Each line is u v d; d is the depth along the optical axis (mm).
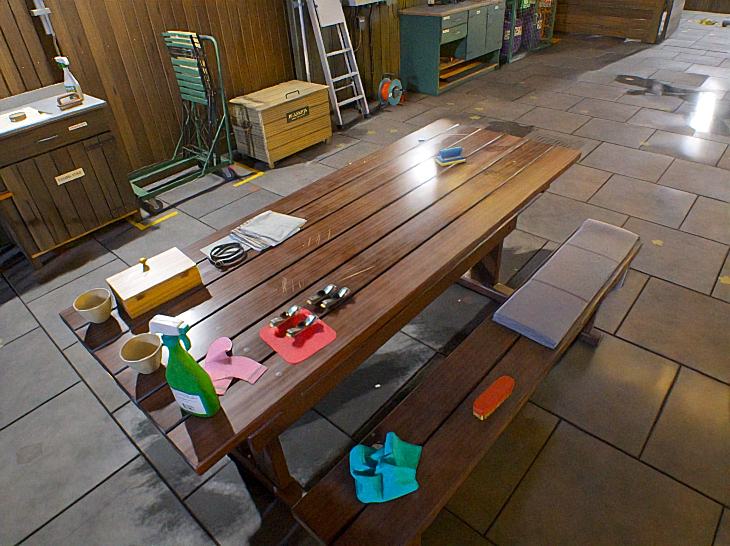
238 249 1548
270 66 4380
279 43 4363
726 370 1990
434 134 2347
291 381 1117
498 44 5943
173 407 1072
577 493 1610
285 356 1182
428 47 5165
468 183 1891
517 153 2105
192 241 3126
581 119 4555
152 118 3739
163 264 1424
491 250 2332
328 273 1460
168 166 3851
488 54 6175
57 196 2882
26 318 2573
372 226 1665
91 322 1341
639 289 2464
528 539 1500
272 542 1542
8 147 2585
